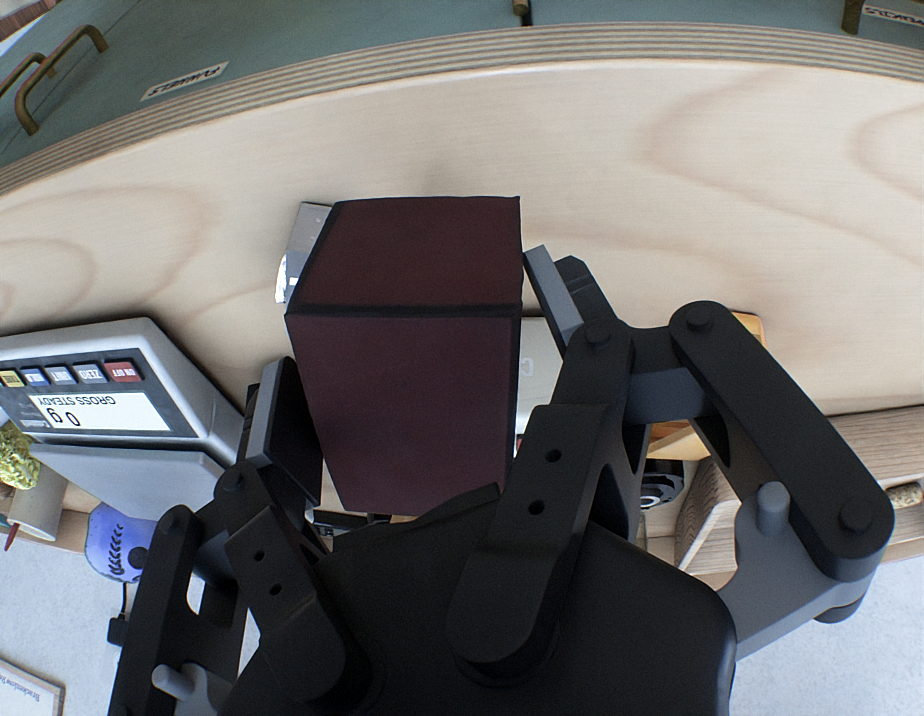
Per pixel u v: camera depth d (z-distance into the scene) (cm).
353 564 9.4
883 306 26.4
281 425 13.7
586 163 21.6
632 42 18.2
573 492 8.0
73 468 40.8
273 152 22.0
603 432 8.8
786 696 50.9
